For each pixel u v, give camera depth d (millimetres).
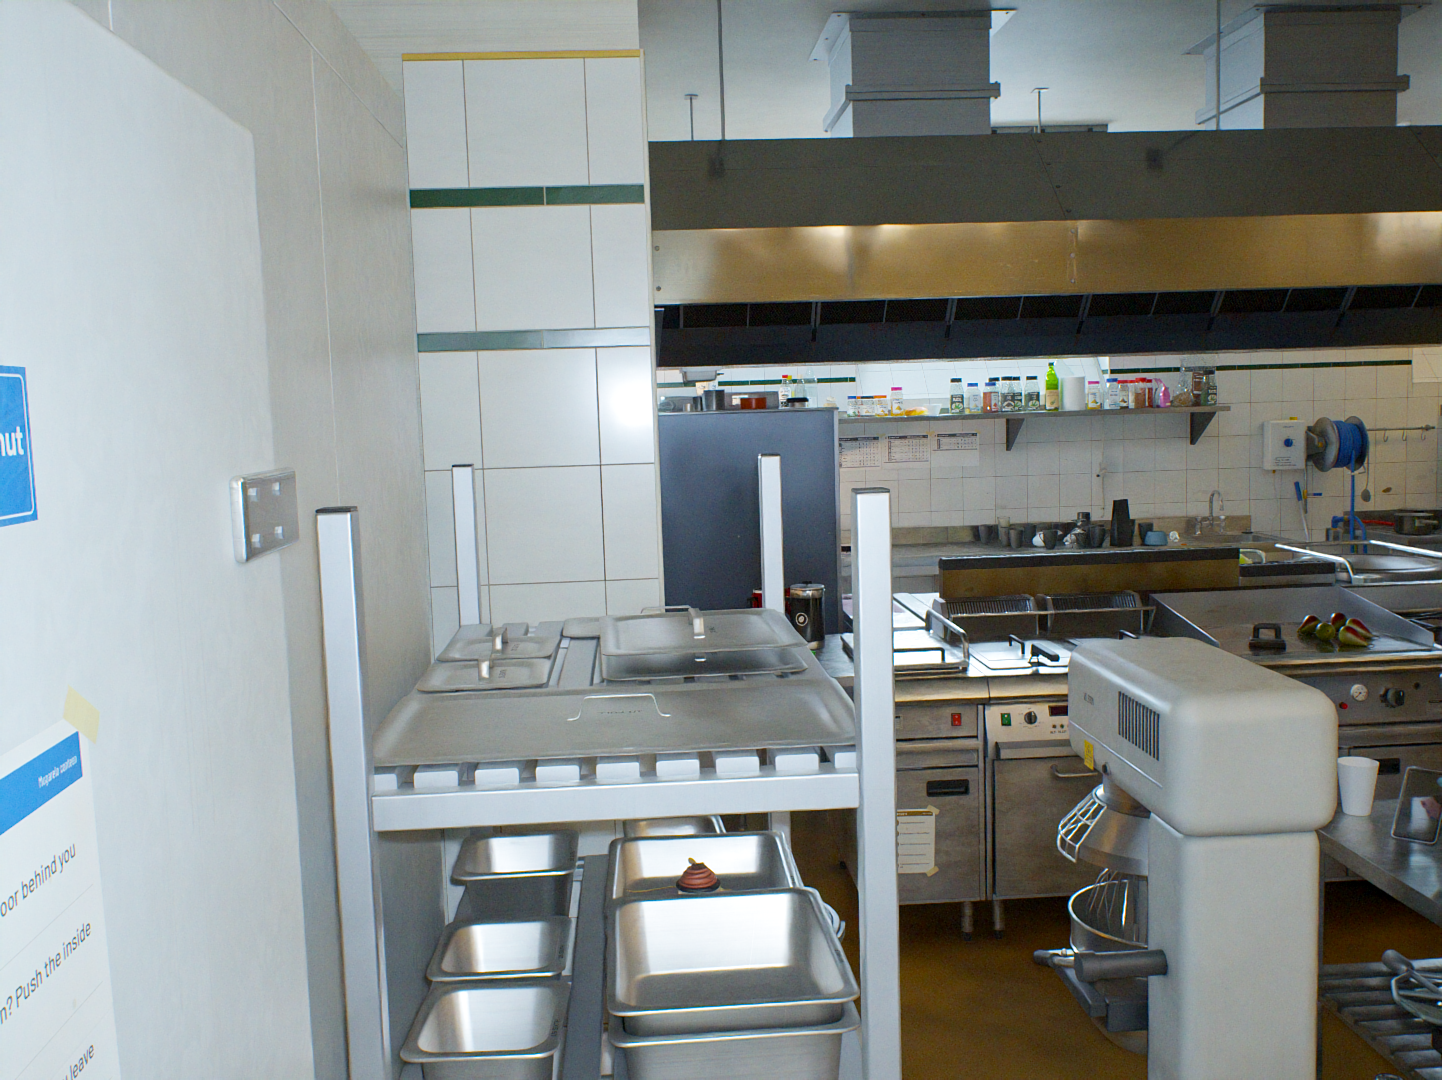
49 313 636
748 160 4110
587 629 2090
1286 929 2224
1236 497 8283
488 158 2230
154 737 752
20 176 611
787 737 1376
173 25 1077
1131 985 2502
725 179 4039
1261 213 3972
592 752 1332
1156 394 7970
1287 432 8160
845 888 4914
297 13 1498
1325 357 8229
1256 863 2209
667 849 2040
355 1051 1288
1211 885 2208
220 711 871
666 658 1825
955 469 8156
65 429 649
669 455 5365
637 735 1404
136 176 757
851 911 4692
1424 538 7635
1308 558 5943
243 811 912
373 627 1794
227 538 900
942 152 4160
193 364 843
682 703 1547
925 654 4458
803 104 6311
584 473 2292
